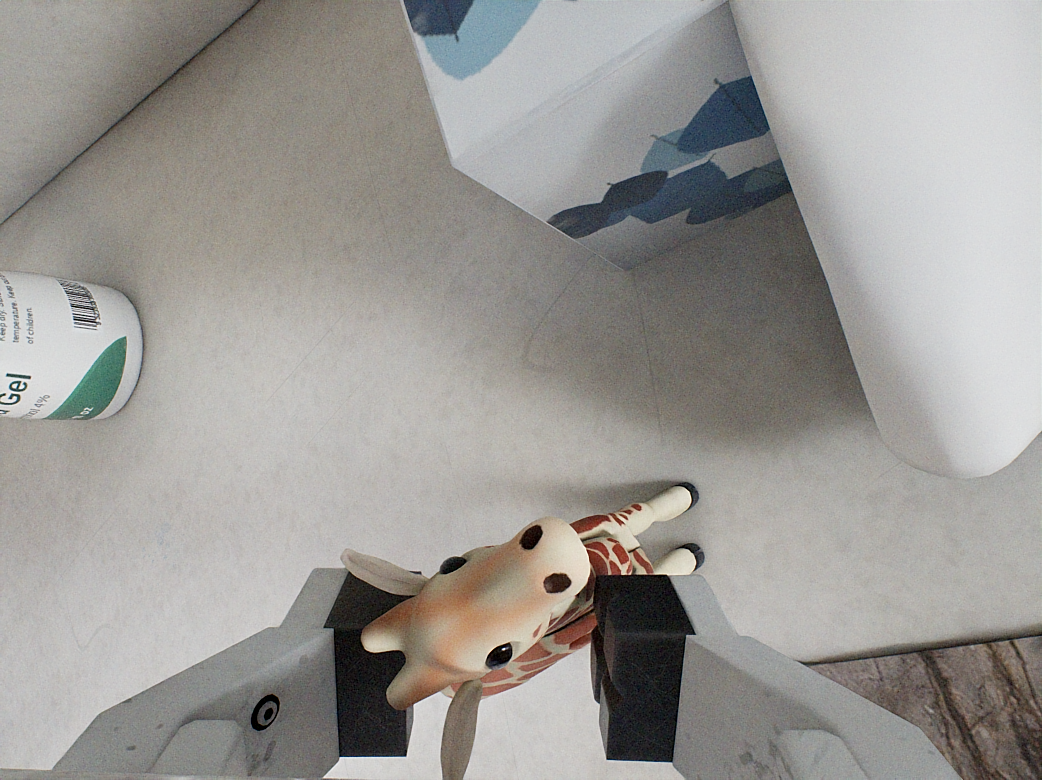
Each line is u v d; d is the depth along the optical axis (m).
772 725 0.067
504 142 0.109
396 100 0.229
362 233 0.233
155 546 0.281
